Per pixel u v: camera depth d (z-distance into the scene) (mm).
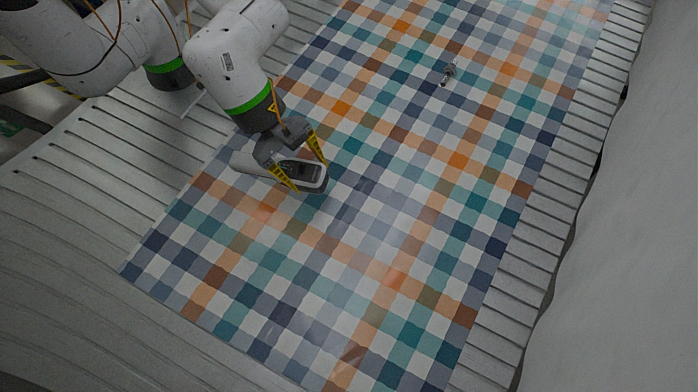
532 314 963
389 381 895
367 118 1178
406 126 1170
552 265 1014
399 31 1319
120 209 1044
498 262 1012
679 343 390
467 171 1115
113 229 1021
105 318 932
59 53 861
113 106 1175
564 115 1200
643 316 477
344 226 1040
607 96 1235
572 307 748
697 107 618
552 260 1019
